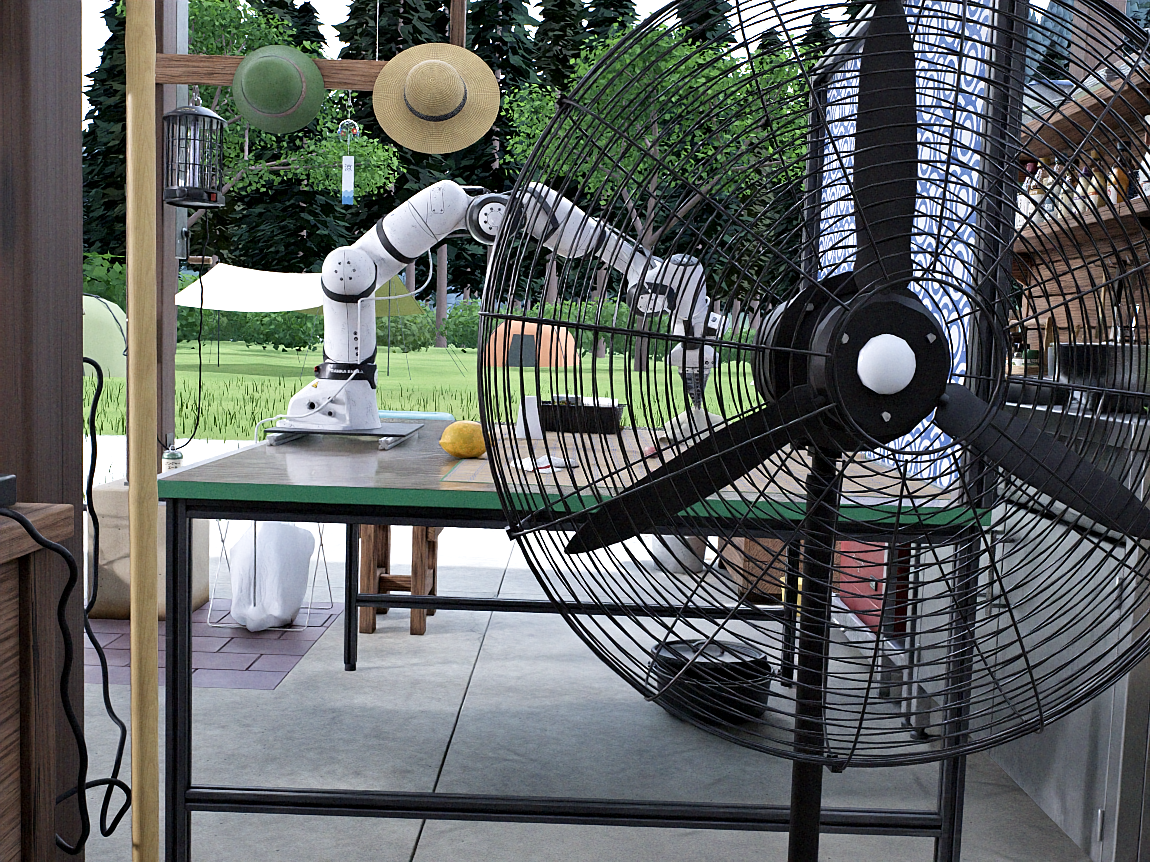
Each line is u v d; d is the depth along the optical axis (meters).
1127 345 1.891
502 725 2.793
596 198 0.913
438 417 3.600
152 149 1.059
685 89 26.546
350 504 1.758
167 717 1.789
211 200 3.584
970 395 1.042
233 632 3.562
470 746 2.643
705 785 2.457
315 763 2.507
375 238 2.485
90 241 49.456
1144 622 1.722
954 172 1.974
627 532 1.014
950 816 1.802
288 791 1.819
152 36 1.050
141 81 1.046
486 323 0.977
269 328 40.394
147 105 1.051
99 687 2.978
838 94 2.912
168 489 1.747
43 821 1.017
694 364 2.660
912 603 1.096
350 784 2.397
